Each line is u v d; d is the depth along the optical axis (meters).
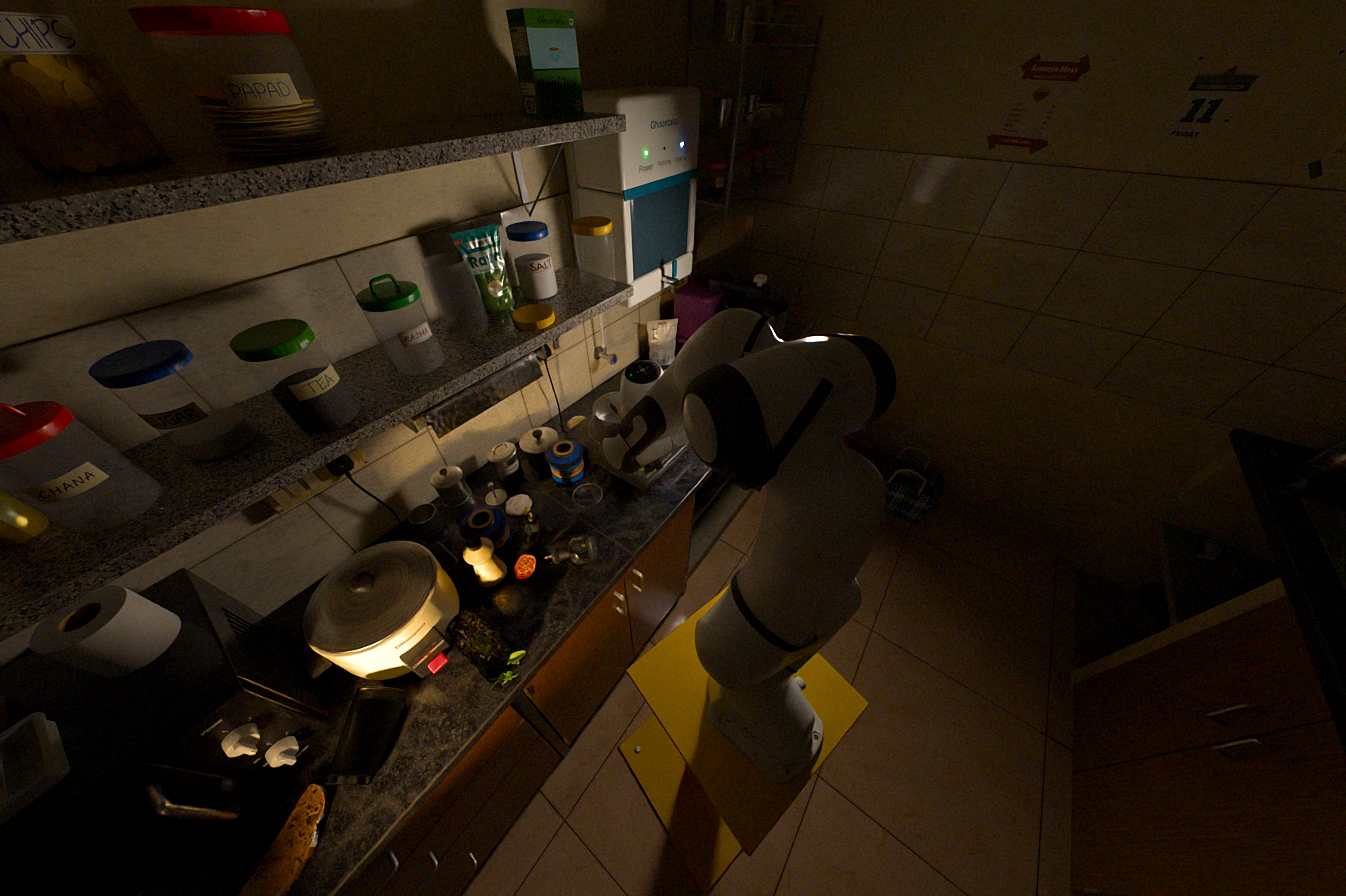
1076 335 1.475
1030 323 1.535
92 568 0.500
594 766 1.400
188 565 0.783
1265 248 1.135
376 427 0.703
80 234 0.545
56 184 0.417
